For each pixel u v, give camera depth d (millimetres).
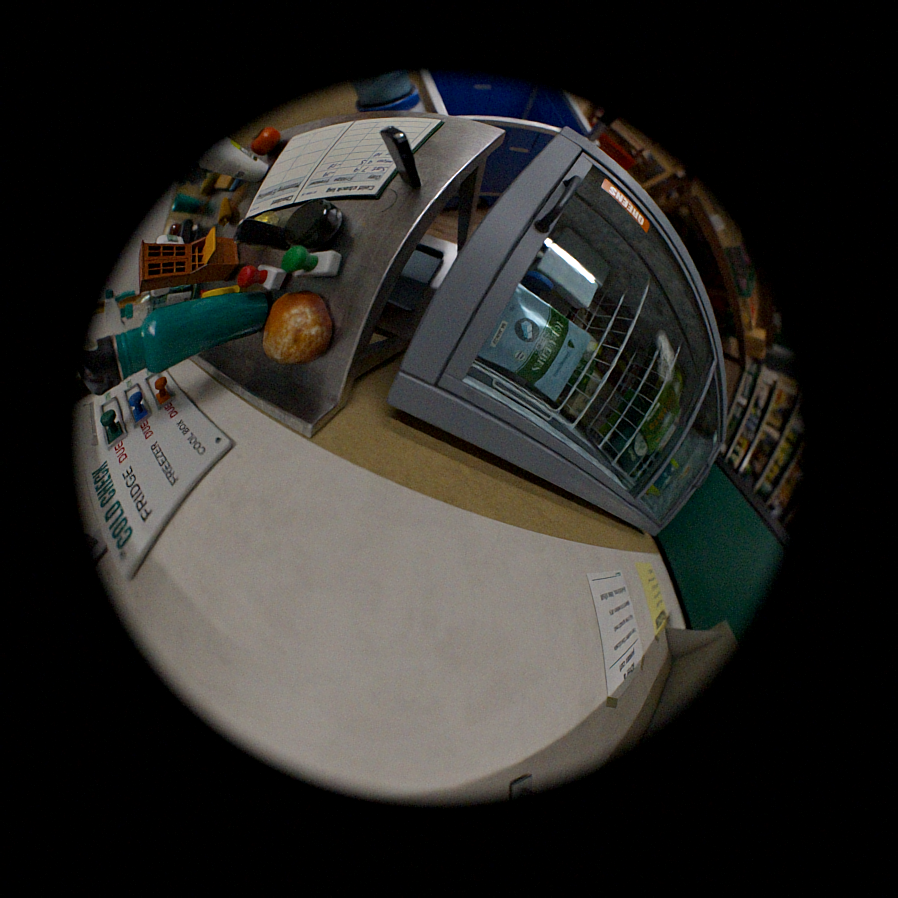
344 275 172
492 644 113
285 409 197
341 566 129
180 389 101
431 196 111
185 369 128
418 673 76
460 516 236
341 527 157
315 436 222
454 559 184
